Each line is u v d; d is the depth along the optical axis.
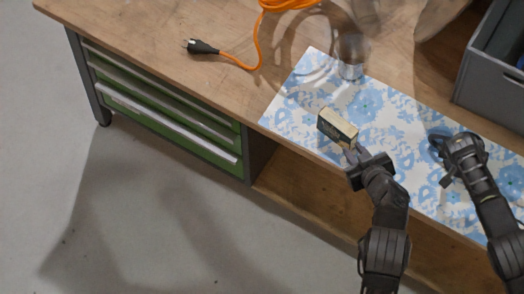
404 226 2.588
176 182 4.129
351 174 2.967
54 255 4.038
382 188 2.886
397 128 3.236
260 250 4.035
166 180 4.132
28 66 4.299
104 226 4.074
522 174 3.182
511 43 3.312
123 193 4.116
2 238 4.063
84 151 4.176
